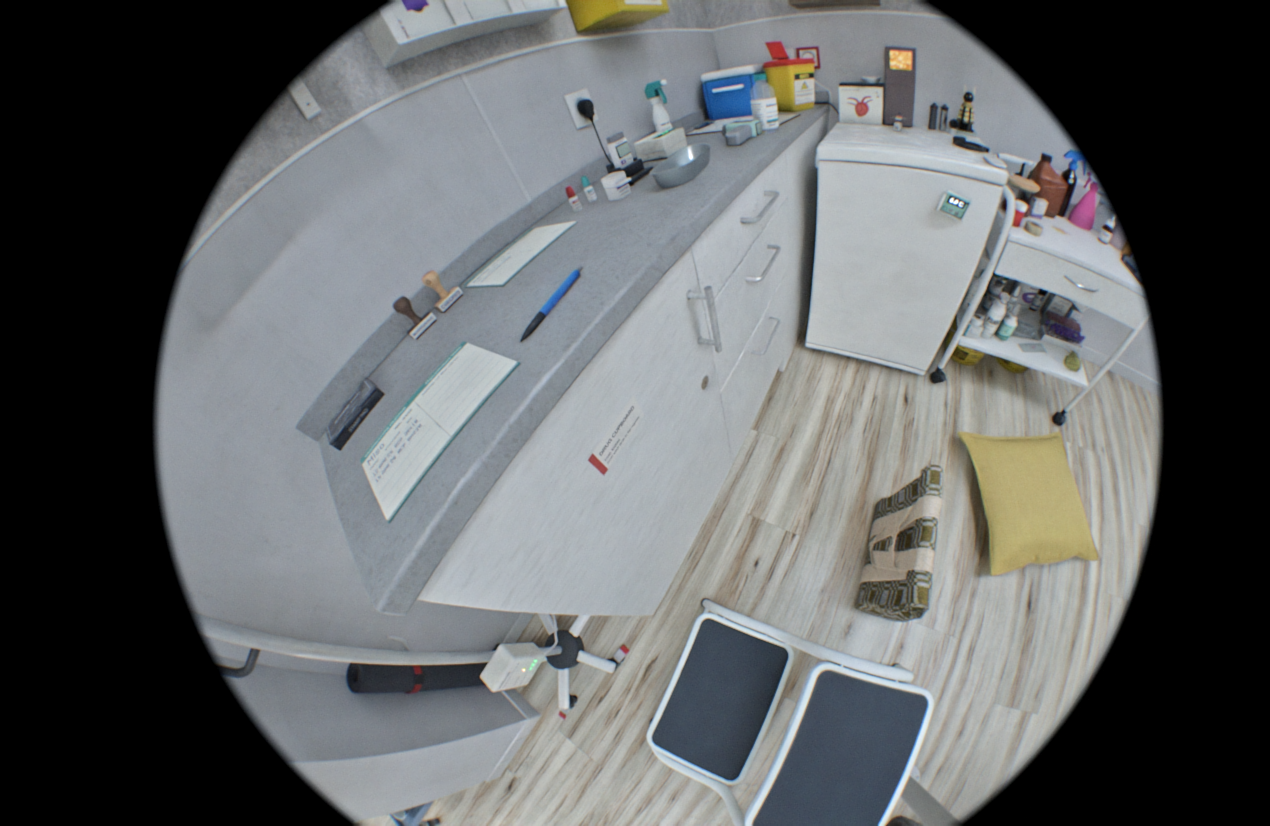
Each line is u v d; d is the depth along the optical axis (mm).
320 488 408
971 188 507
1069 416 777
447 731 527
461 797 654
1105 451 644
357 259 368
